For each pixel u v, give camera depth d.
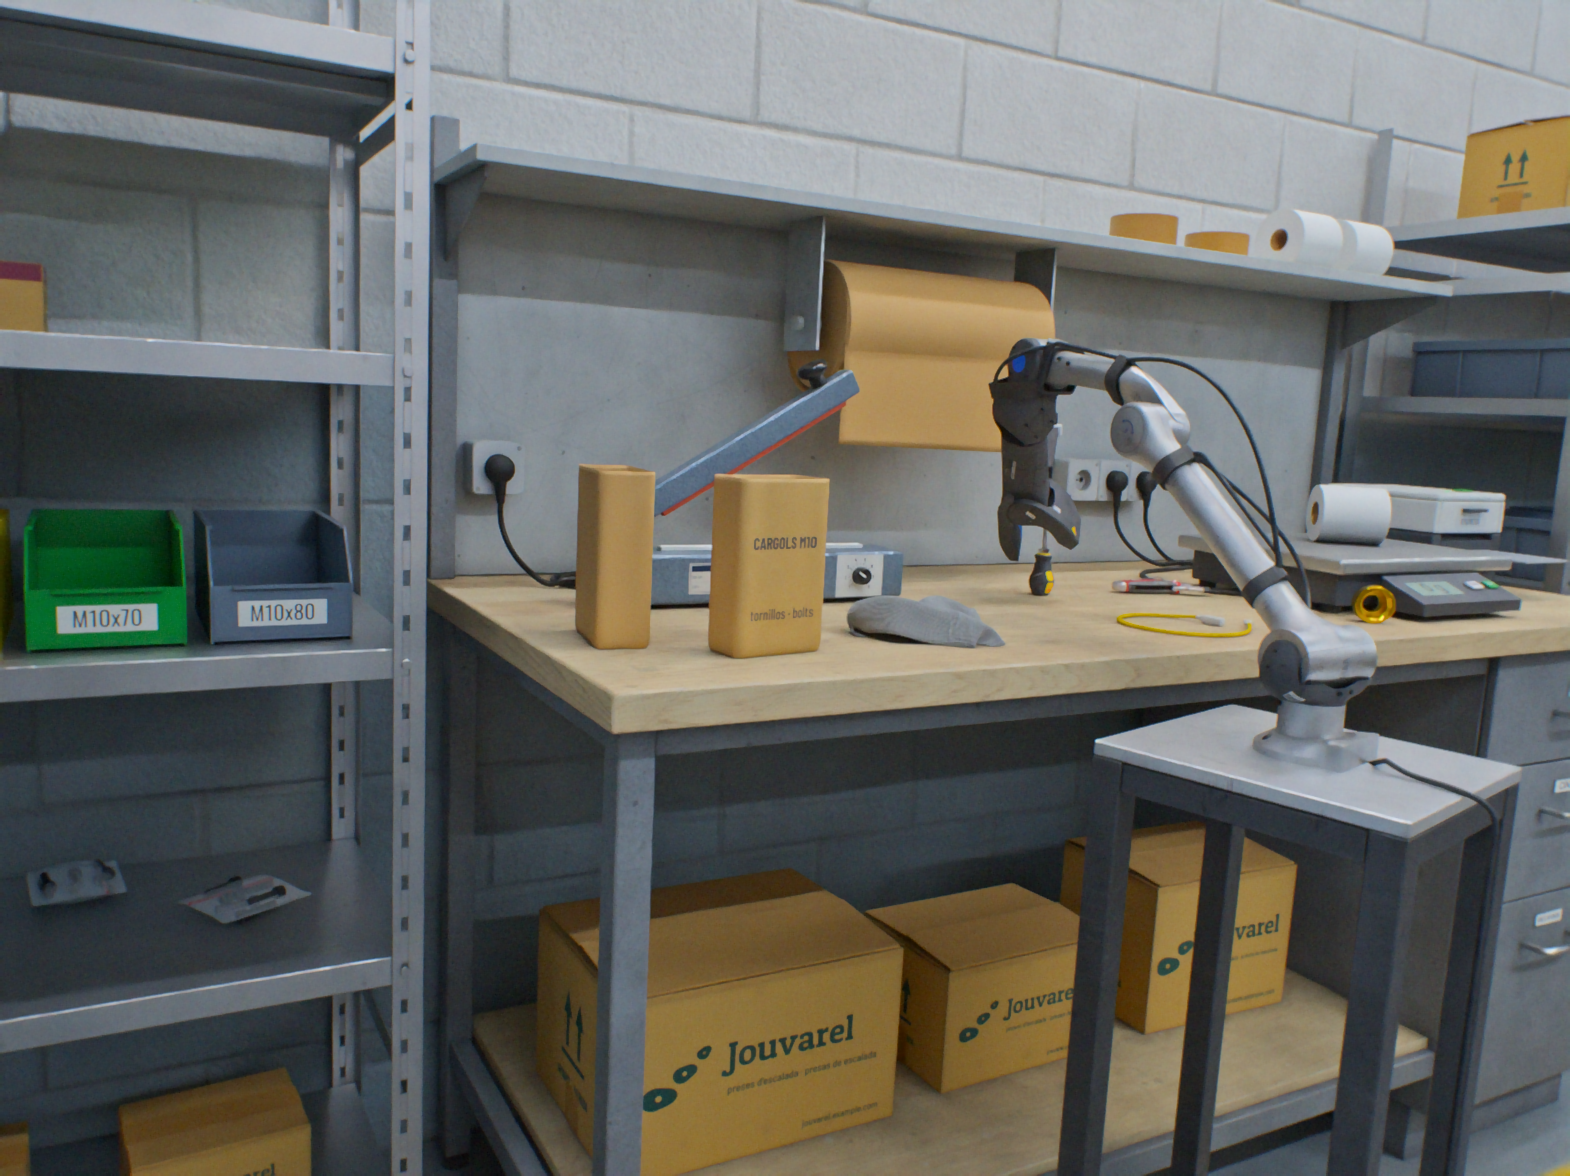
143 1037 1.717
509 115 1.765
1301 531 2.650
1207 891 1.532
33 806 1.612
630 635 1.325
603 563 1.302
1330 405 2.595
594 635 1.316
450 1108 1.855
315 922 1.501
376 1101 1.893
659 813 2.051
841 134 2.023
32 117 1.497
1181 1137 1.580
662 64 1.861
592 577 1.329
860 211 1.742
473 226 1.729
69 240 1.534
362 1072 1.875
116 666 1.238
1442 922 1.937
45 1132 1.676
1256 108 2.455
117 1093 1.712
